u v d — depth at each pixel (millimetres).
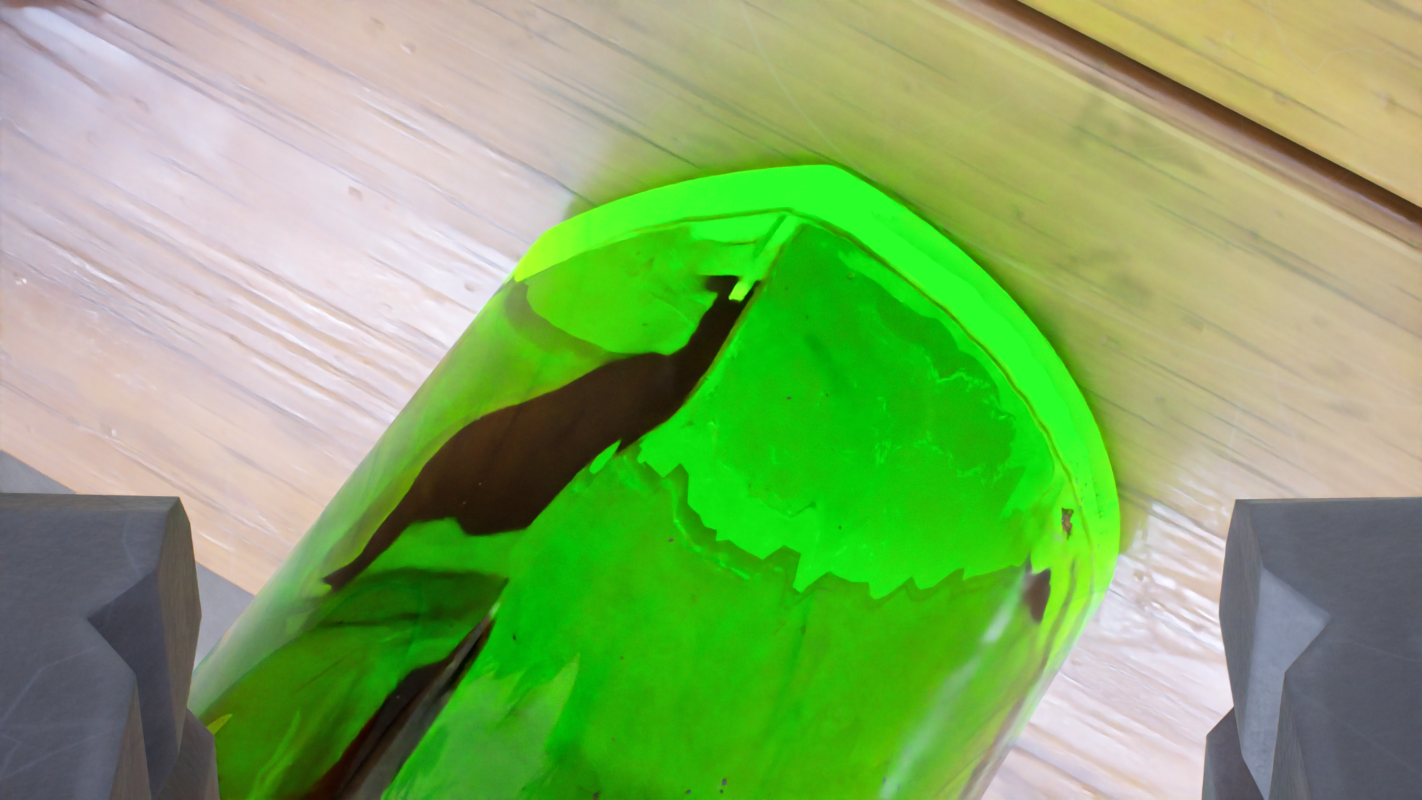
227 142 403
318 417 432
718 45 351
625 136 367
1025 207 345
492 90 373
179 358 438
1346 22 308
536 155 377
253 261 416
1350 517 102
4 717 95
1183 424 355
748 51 349
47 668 97
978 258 353
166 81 400
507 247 390
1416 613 99
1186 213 334
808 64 346
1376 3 305
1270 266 334
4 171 430
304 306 417
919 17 334
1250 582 103
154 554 101
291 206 405
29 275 443
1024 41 330
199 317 430
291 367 427
